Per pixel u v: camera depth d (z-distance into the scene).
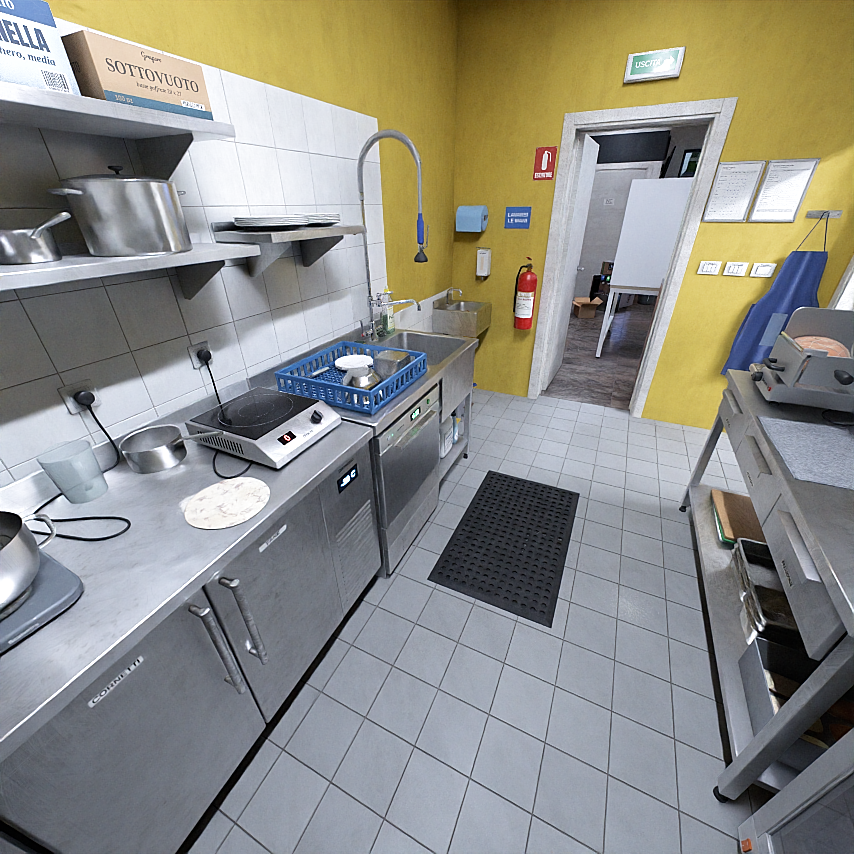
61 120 0.872
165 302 1.301
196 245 1.260
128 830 0.873
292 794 1.215
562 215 2.879
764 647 1.292
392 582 1.896
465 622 1.708
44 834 0.712
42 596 0.788
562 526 2.193
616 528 2.189
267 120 1.499
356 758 1.292
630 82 2.393
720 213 2.498
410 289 2.815
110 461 1.234
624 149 5.998
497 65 2.643
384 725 1.373
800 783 0.893
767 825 0.970
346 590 1.574
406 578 1.912
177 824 1.002
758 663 1.227
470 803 1.192
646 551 2.043
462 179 3.058
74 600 0.802
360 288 2.256
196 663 0.948
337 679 1.508
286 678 1.311
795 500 1.069
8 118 0.846
